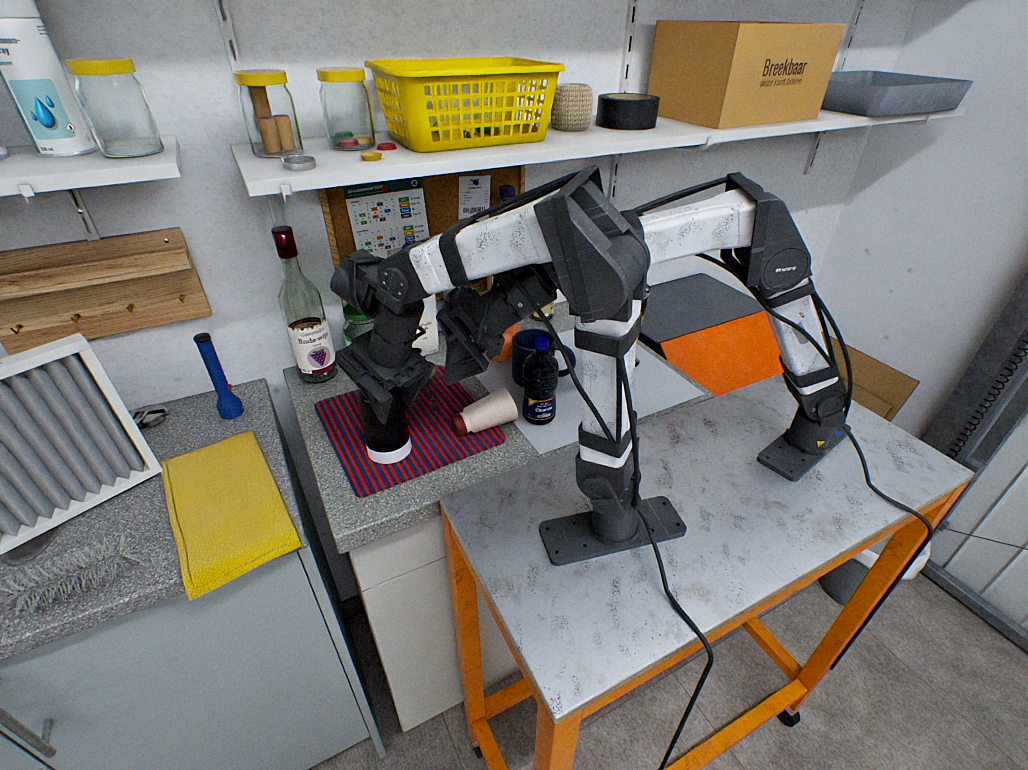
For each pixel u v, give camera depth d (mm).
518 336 1024
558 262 498
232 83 803
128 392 969
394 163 737
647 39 1085
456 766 1297
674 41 1009
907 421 1717
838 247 1761
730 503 781
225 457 879
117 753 848
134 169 631
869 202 1635
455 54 929
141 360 950
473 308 705
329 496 804
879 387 1736
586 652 597
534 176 1129
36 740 702
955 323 1518
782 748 1337
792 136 1434
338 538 745
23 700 707
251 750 1020
